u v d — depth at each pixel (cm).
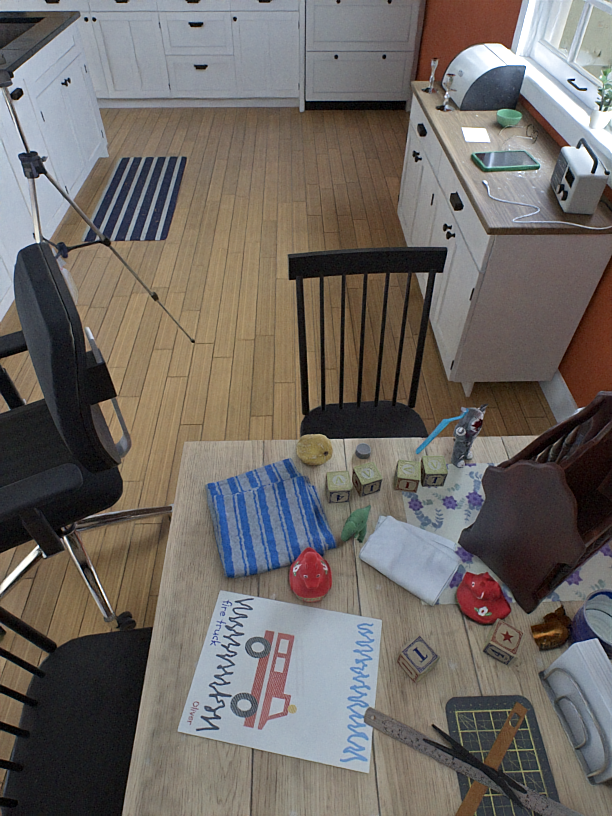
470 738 75.6
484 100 239.6
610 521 75.3
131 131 438.4
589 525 95.7
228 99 475.7
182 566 93.8
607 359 186.1
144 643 114.5
